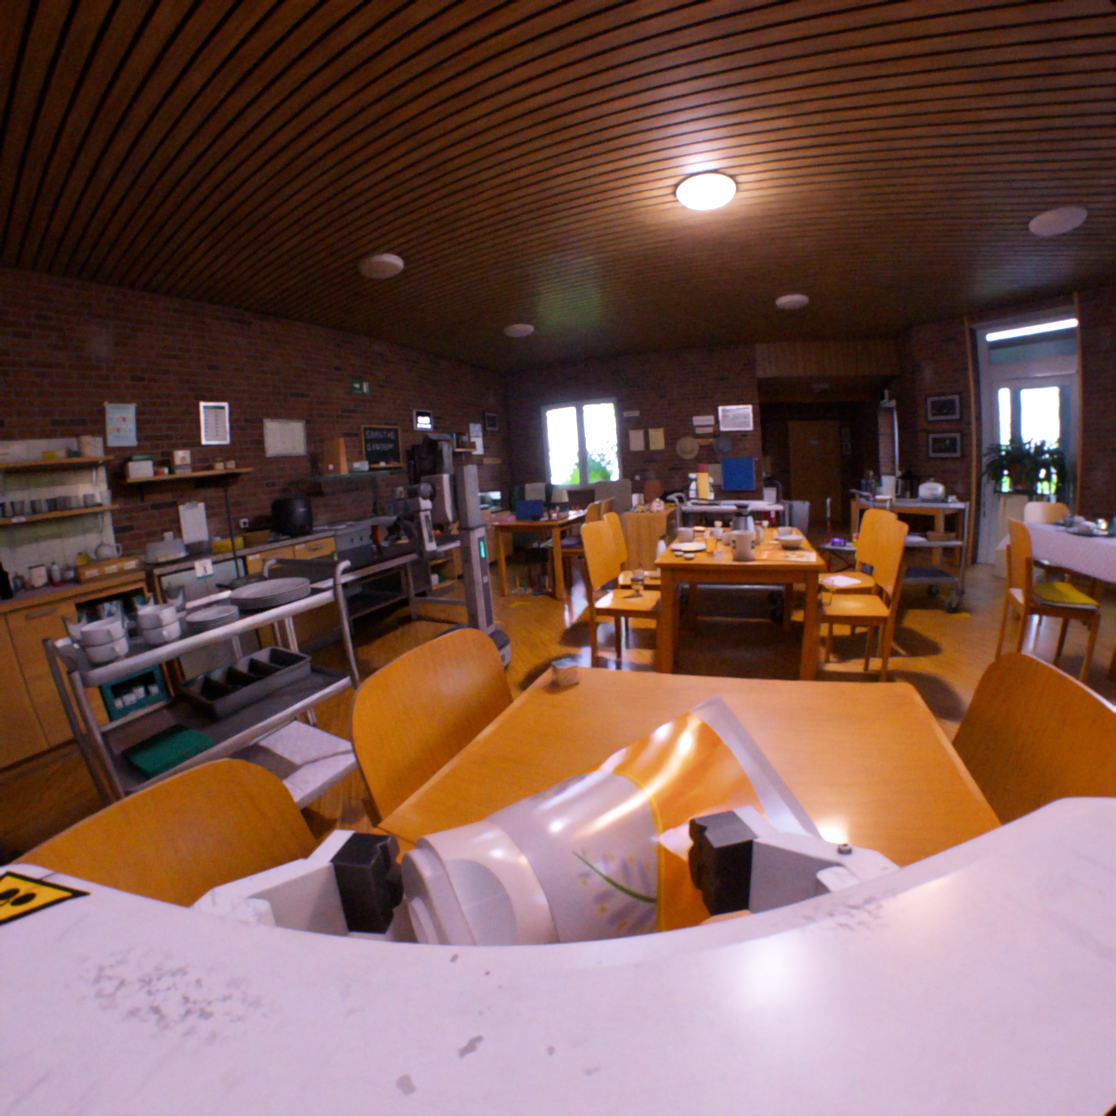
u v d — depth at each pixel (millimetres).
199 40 820
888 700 683
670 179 2024
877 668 2191
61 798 1273
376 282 3120
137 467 2252
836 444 7904
